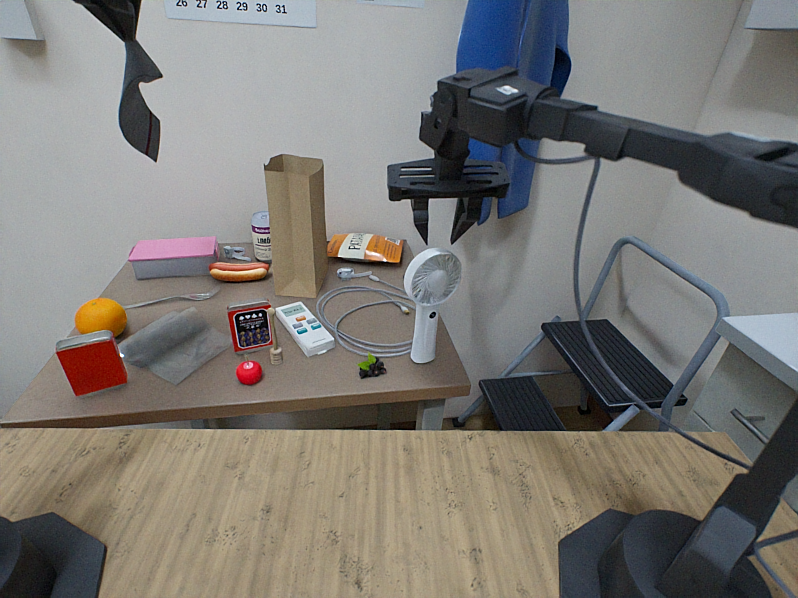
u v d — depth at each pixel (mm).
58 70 896
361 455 584
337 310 900
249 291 945
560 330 1377
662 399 1135
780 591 465
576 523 518
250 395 681
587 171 1221
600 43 1050
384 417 1497
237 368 697
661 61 1097
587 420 1687
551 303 1450
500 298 1402
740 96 1073
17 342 1194
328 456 580
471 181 528
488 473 571
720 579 327
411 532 498
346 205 1152
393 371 748
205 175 1052
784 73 971
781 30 932
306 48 951
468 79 425
